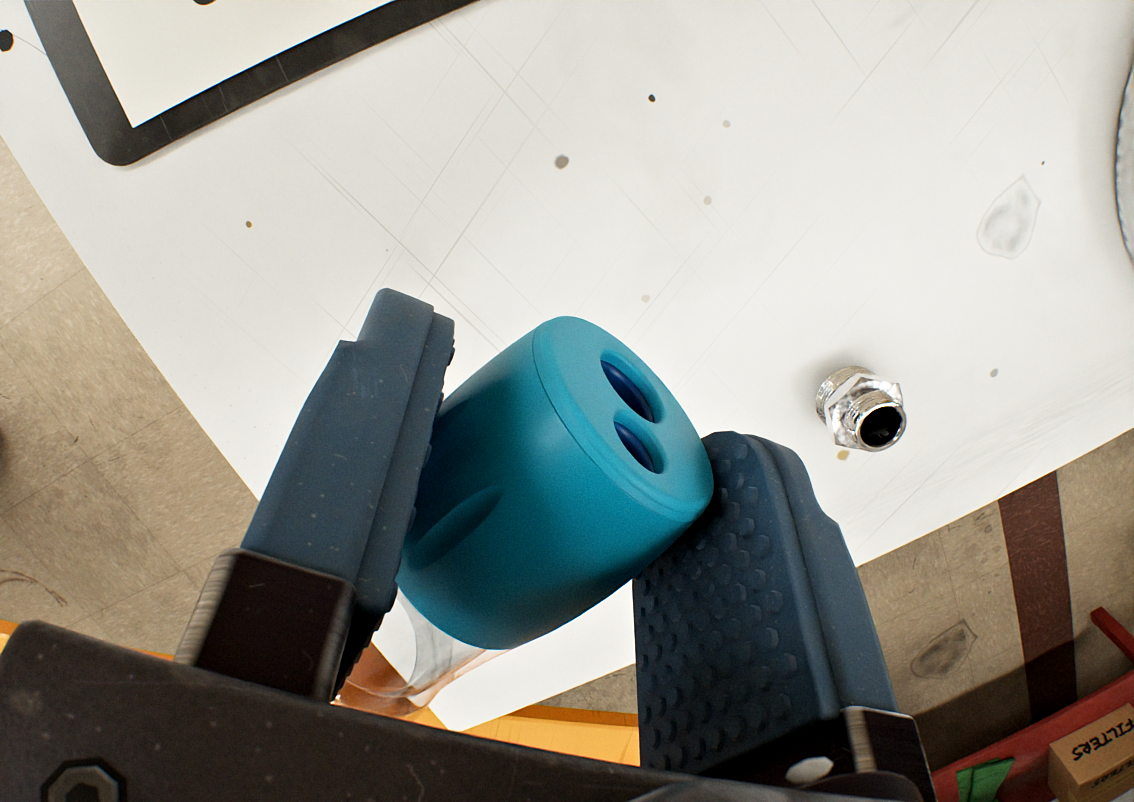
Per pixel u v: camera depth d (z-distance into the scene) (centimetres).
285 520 5.4
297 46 18.4
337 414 6.3
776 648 7.7
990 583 146.7
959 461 25.5
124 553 131.0
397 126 19.7
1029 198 21.5
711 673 8.5
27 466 122.2
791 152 20.6
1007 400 24.5
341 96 19.3
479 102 19.6
